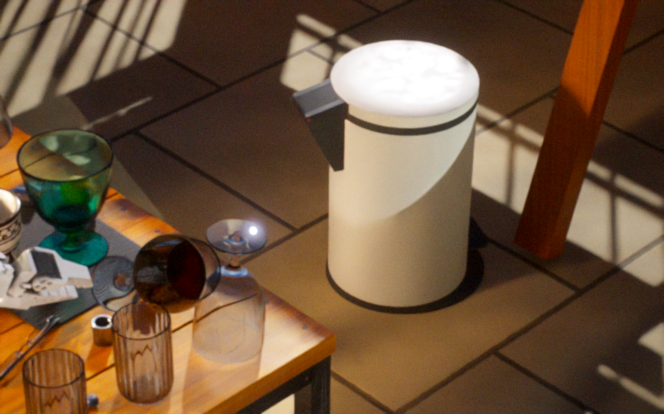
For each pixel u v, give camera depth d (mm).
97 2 4251
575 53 3270
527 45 4120
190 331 2106
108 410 1990
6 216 2130
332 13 4228
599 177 3680
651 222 3552
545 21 4214
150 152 3726
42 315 2120
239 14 4216
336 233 3284
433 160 3117
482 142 3780
